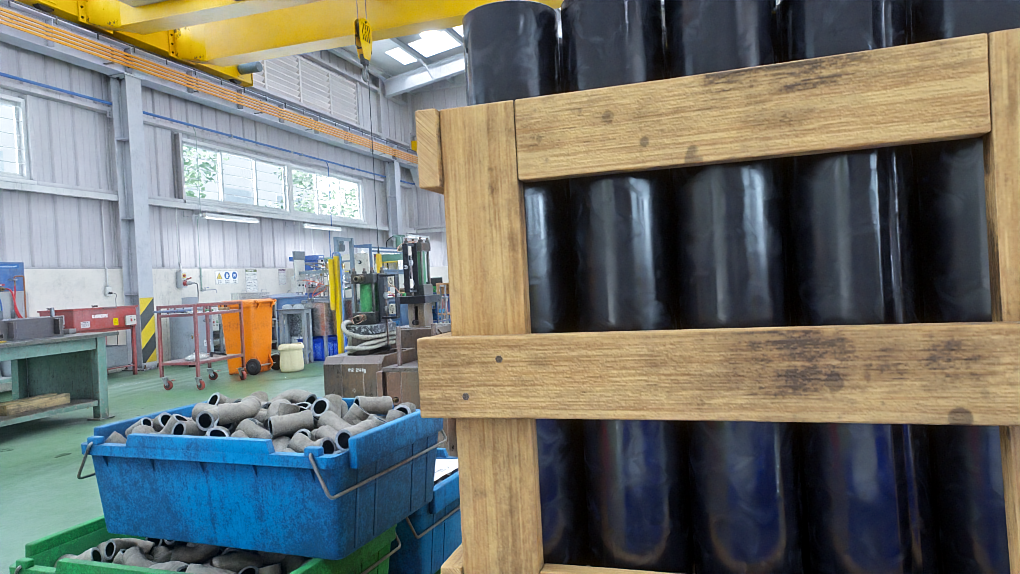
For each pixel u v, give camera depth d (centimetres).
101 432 136.4
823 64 46.0
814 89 46.2
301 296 1203.4
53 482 385.0
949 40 44.0
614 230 52.4
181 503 125.3
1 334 524.8
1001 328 41.9
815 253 49.5
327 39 951.2
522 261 52.4
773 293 50.2
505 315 52.7
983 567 46.7
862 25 47.5
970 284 46.4
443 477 179.7
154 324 970.3
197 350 717.0
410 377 322.5
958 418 42.6
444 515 155.9
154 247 1038.5
